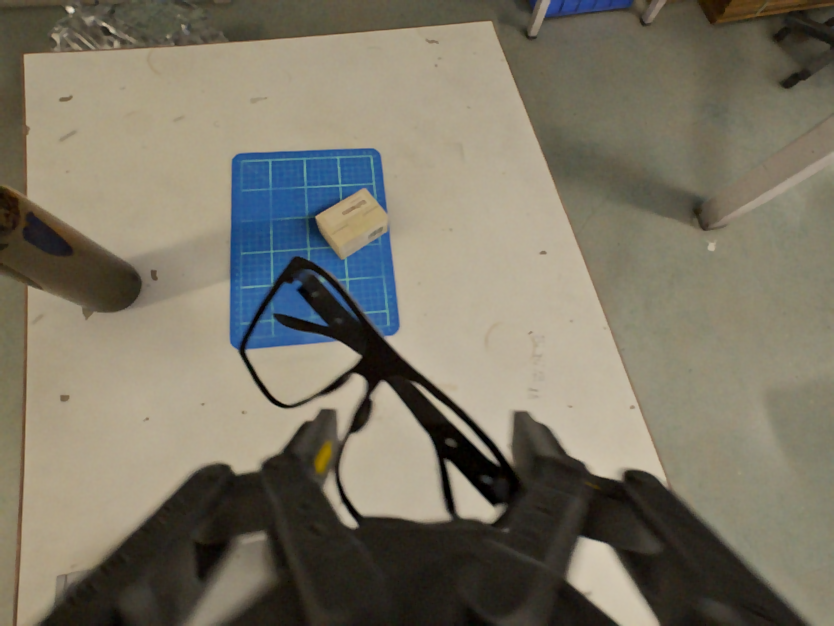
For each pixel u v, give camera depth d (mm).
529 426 138
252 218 526
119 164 532
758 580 75
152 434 443
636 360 1343
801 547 1222
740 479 1263
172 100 569
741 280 1476
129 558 79
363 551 72
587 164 1559
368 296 511
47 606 392
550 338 522
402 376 145
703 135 1661
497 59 653
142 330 474
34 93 549
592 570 448
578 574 445
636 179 1562
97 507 418
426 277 529
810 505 1262
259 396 466
